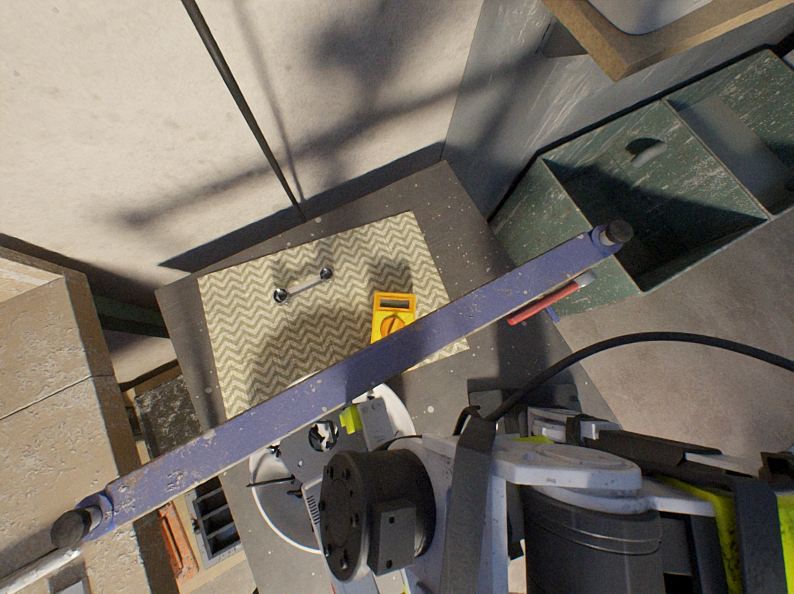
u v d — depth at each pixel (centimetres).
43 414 38.8
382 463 16.8
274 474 45.2
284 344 51.4
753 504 12.2
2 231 37.7
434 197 59.6
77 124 31.6
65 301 42.6
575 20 36.7
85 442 38.1
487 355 51.9
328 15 34.0
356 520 14.4
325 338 51.8
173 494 26.9
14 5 23.1
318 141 49.5
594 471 13.0
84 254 46.9
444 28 42.4
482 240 57.4
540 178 95.0
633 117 100.2
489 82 56.2
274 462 45.8
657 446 26.2
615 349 127.8
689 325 131.2
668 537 13.2
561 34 50.5
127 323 56.9
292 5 31.5
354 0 33.9
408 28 39.8
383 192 59.6
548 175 91.6
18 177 33.3
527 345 52.5
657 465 14.9
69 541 24.0
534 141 88.5
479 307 32.0
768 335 130.9
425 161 70.5
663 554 13.0
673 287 135.5
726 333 130.7
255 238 65.0
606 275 89.0
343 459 16.9
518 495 18.6
